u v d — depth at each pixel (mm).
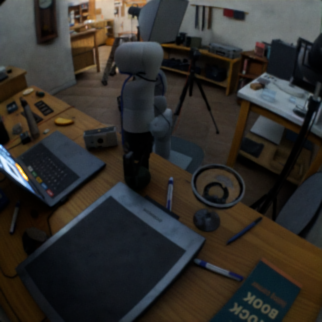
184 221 508
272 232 472
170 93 2725
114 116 2273
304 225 814
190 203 549
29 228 435
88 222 434
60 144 701
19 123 805
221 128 2131
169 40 1799
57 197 528
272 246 442
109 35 5777
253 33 2253
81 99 2640
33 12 1748
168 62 3087
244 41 2428
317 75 482
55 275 330
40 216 494
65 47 2568
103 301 305
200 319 323
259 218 496
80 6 5730
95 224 431
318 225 701
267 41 2192
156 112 916
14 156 675
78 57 3085
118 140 742
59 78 2801
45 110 934
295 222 945
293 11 1613
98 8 5307
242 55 2111
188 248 398
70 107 938
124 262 371
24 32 1850
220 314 318
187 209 535
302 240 442
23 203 519
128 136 479
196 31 2814
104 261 369
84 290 317
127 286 333
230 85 2650
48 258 356
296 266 388
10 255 388
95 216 447
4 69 1321
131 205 474
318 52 351
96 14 5539
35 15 1782
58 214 505
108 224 434
